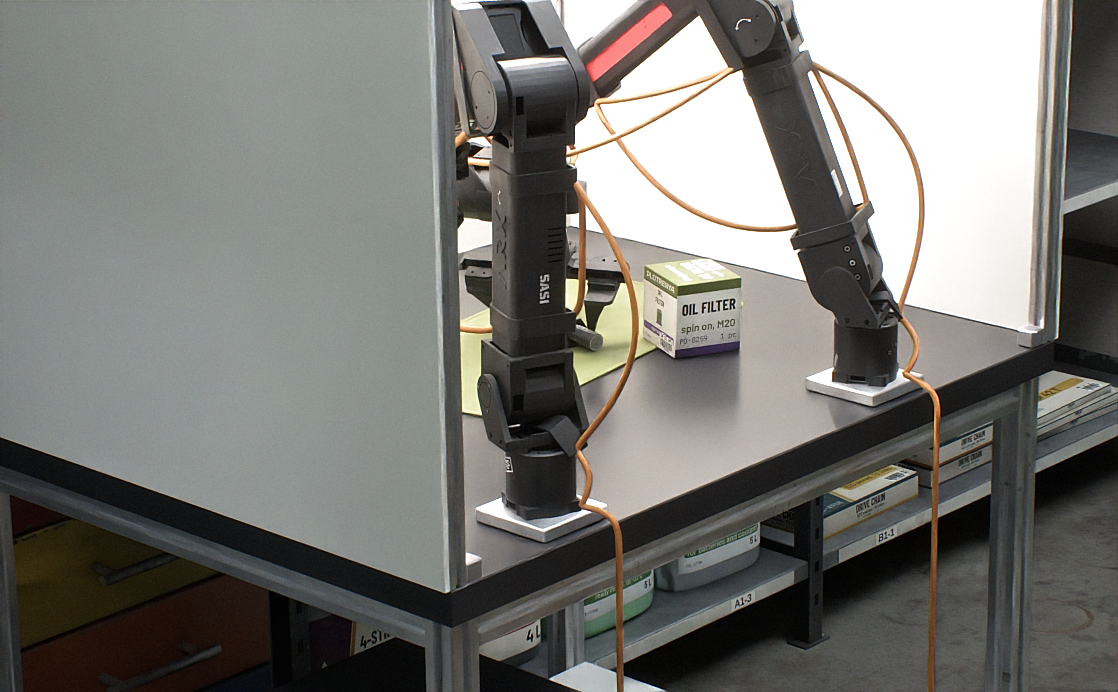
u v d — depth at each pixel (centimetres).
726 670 417.5
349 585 256.0
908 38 311.4
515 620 255.9
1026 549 314.5
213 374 260.6
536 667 388.0
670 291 302.5
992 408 304.6
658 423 285.6
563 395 258.6
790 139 286.0
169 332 263.3
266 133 248.1
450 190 237.7
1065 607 437.1
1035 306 306.5
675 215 339.4
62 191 268.7
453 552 246.7
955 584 445.6
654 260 337.2
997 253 310.4
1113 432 473.5
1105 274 498.3
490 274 304.7
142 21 255.4
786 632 429.6
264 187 250.0
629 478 271.7
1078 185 456.4
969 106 308.3
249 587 338.3
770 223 330.1
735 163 331.5
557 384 258.3
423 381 242.5
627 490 268.9
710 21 282.5
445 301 239.8
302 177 246.4
